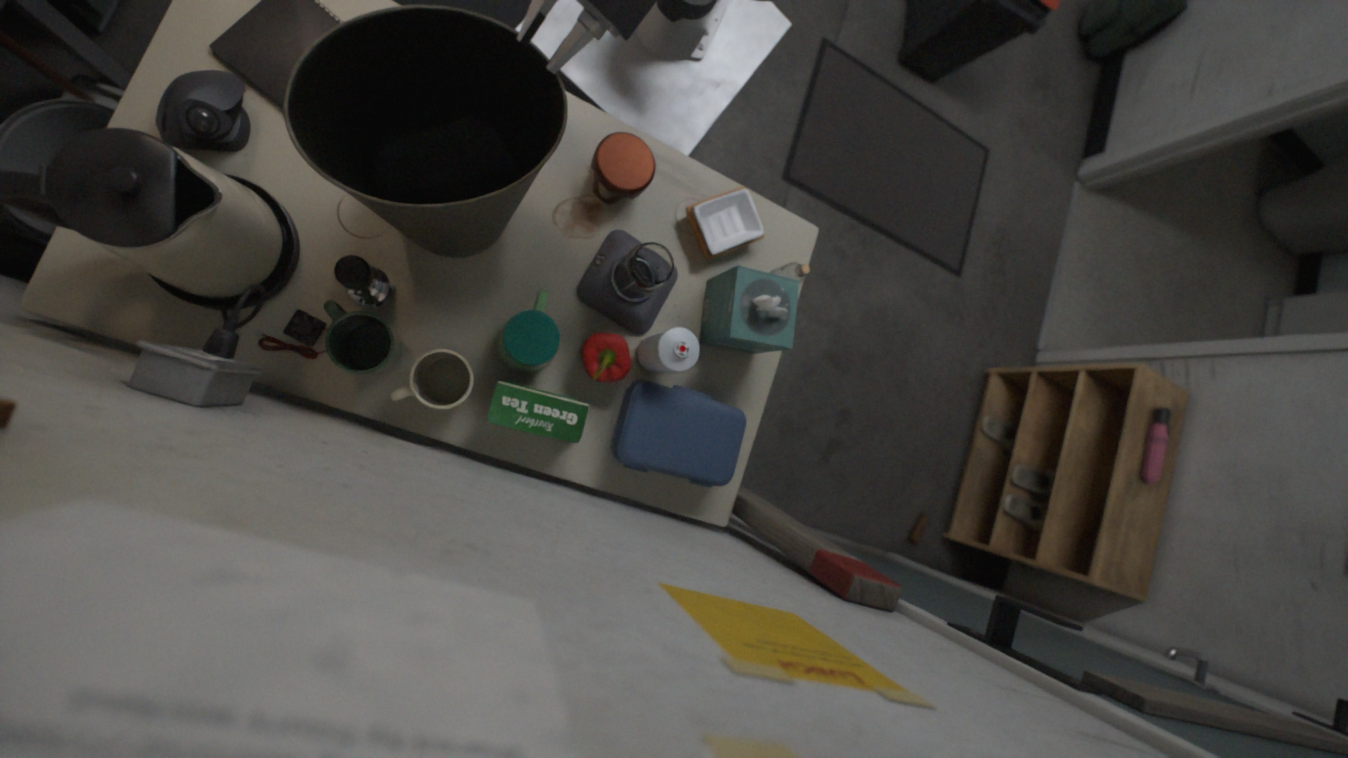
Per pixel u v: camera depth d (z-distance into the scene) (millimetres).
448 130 691
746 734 228
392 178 685
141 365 475
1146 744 431
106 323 649
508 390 747
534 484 769
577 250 857
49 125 996
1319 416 1415
